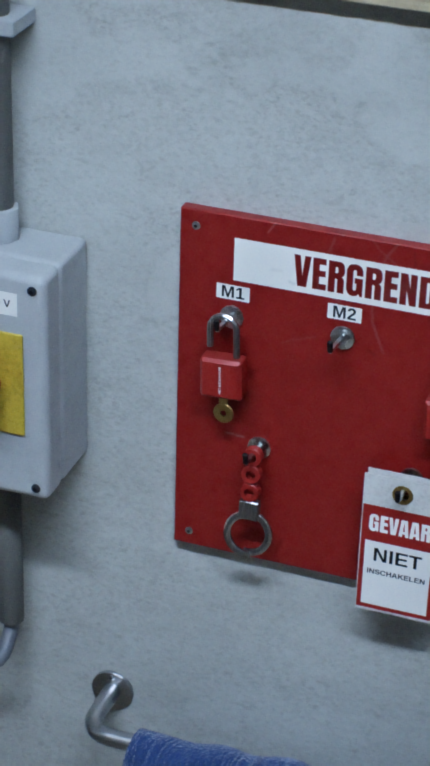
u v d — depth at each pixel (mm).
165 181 1686
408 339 1663
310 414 1729
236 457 1776
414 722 1859
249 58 1609
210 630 1891
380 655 1837
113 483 1850
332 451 1739
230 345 1725
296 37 1587
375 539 1728
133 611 1912
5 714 2031
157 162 1681
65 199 1728
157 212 1703
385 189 1621
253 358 1723
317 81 1598
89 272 1754
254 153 1646
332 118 1608
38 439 1735
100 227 1729
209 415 1765
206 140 1656
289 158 1637
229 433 1767
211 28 1608
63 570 1918
